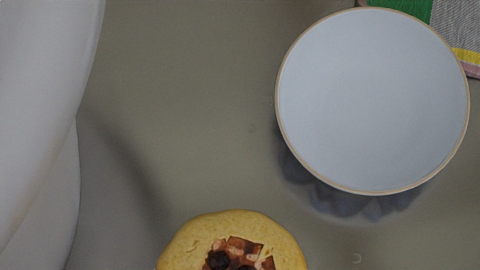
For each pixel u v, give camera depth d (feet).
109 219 2.019
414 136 2.040
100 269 1.996
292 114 2.015
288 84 2.008
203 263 1.821
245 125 2.064
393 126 2.048
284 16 2.118
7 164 0.962
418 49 2.033
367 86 2.067
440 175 2.043
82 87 1.050
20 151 0.969
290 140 1.966
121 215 2.021
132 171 2.041
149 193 2.031
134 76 2.086
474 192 2.036
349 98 2.061
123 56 2.096
